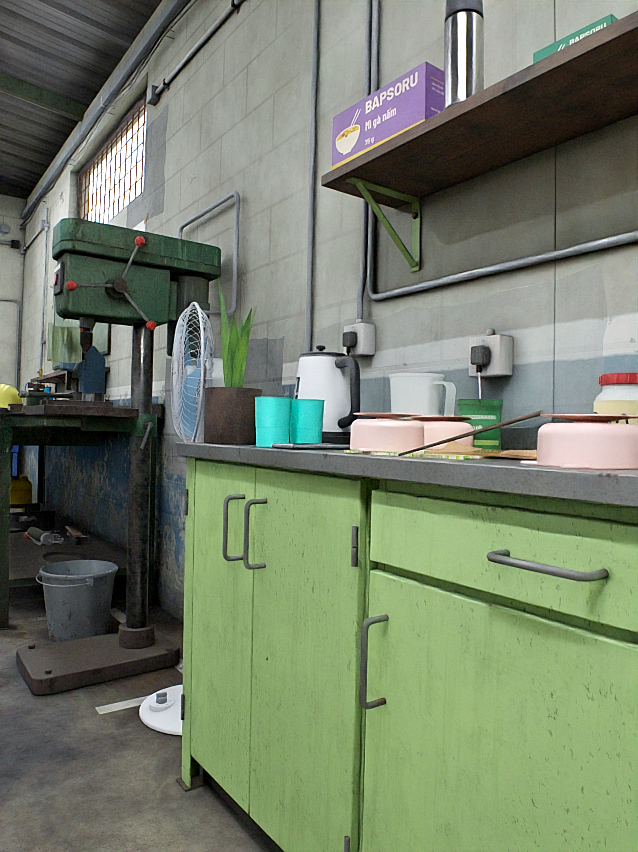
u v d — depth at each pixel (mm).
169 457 2777
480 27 1143
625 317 1094
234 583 1237
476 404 1192
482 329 1358
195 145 2640
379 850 868
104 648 2133
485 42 1363
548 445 702
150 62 3143
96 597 2343
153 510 2822
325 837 973
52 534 3453
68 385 2834
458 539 768
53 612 2313
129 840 1206
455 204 1429
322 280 1853
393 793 849
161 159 2964
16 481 4143
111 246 2038
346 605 945
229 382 1402
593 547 622
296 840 1039
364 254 1669
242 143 2291
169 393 2795
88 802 1327
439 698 785
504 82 1026
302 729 1032
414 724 820
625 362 1093
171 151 2862
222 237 2403
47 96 4069
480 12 1145
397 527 858
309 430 1260
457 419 1129
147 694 1898
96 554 3012
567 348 1188
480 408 1193
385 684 869
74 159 4371
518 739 687
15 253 5796
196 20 2680
